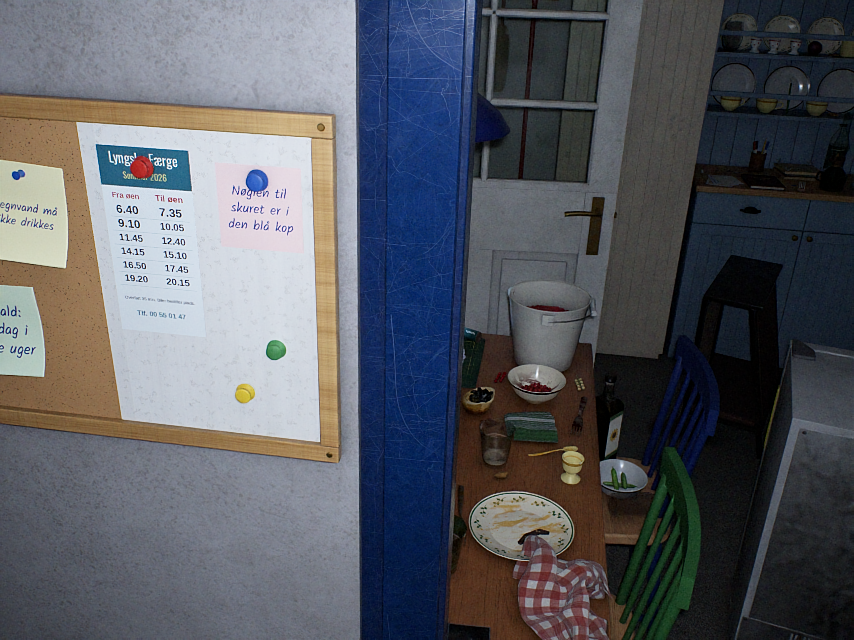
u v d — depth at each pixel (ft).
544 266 9.153
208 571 3.460
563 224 8.914
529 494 5.486
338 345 2.868
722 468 10.213
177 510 3.340
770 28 11.954
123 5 2.501
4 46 2.614
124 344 3.000
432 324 2.804
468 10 2.418
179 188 2.701
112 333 2.987
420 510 3.151
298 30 2.454
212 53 2.522
